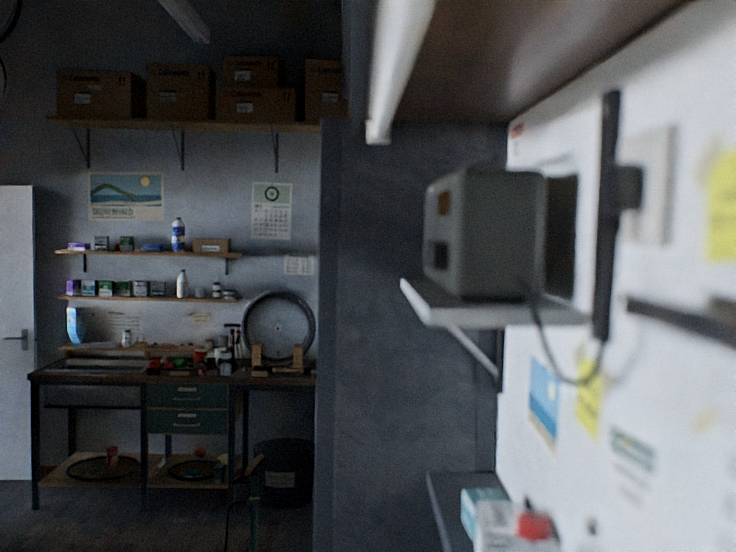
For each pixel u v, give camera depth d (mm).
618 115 568
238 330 4990
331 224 1014
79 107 4550
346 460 1039
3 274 4848
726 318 310
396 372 1031
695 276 443
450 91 787
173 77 4561
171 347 4924
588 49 590
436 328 1027
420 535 1049
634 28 526
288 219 4987
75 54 4883
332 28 4900
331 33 4902
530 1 469
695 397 440
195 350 4683
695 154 447
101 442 5082
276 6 4883
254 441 5100
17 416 4922
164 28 4881
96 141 4928
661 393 489
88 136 4920
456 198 674
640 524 520
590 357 637
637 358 531
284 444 4935
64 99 4548
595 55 610
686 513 449
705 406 427
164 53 4893
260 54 4904
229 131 4933
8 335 4879
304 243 5003
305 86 4553
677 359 466
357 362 1029
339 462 1039
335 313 1023
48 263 4983
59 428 5069
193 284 5011
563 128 736
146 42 4886
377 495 1044
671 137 470
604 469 596
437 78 720
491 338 1030
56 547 3971
